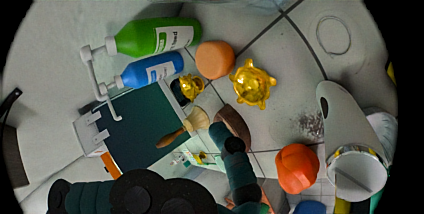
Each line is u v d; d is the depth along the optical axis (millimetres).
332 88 57
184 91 291
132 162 298
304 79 109
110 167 259
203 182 1039
